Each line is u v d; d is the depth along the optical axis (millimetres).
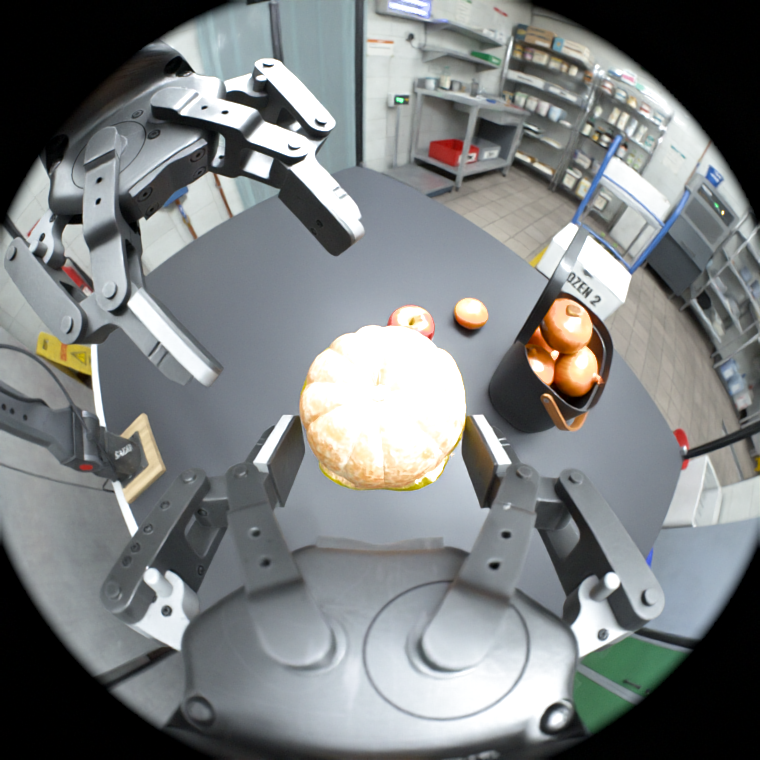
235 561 316
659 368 1326
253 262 546
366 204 644
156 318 58
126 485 324
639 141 957
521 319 502
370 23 582
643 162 1217
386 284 521
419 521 357
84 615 192
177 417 400
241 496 67
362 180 710
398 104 1307
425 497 371
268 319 482
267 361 448
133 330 57
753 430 151
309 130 69
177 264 558
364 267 538
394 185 699
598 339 351
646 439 403
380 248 565
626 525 334
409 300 506
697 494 663
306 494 367
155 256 1165
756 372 932
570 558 55
